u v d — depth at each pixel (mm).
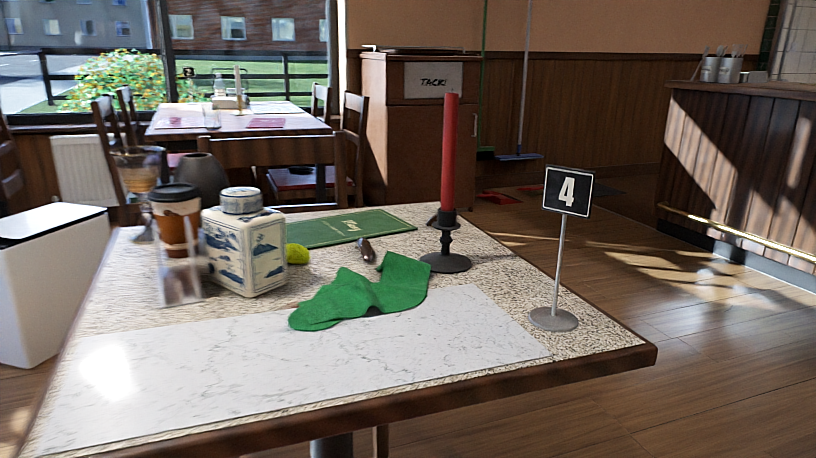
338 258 937
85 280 2056
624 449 1562
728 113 2857
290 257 899
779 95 2553
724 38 4828
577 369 642
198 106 3070
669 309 2406
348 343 669
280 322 716
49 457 481
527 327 717
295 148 1480
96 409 542
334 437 937
